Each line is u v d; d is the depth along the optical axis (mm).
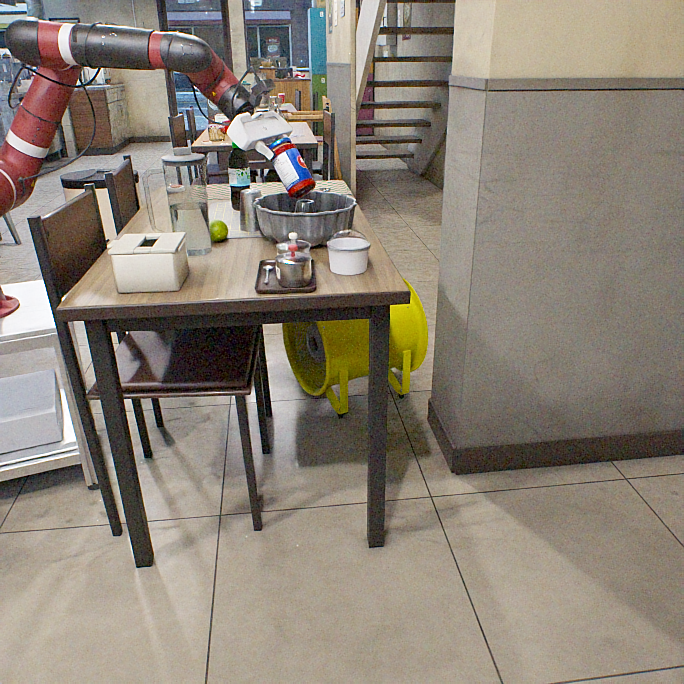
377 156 6470
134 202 2050
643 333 1708
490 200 1490
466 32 1495
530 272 1586
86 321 1220
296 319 1278
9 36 1372
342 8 4815
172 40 1341
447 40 5234
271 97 5979
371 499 1495
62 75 1561
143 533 1463
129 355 1555
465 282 1621
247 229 1641
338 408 2136
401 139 6118
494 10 1312
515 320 1641
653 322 1696
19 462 1679
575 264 1591
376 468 1456
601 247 1579
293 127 4090
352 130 4830
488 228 1520
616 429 1844
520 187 1485
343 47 4959
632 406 1814
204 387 1432
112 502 1567
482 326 1637
